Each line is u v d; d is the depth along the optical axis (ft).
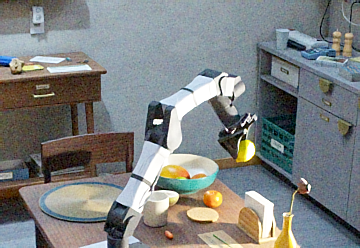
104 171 16.154
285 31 15.453
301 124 15.120
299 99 15.055
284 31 15.451
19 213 14.999
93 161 11.054
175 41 15.632
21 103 13.636
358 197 13.752
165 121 7.817
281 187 16.253
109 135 10.971
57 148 10.726
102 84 15.437
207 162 9.892
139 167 7.908
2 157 15.277
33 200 9.369
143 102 15.885
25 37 14.559
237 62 16.282
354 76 13.675
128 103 15.779
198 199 9.453
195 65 15.978
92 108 14.227
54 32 14.715
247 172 16.941
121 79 15.536
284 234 8.058
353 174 13.794
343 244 14.032
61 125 15.458
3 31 14.373
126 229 7.817
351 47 15.258
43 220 8.895
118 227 7.887
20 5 14.302
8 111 14.977
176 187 9.355
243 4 15.840
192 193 9.607
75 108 15.140
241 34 16.075
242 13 15.907
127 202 7.849
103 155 11.066
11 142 15.228
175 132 7.885
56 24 14.671
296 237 14.256
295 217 14.996
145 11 15.182
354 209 13.913
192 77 16.055
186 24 15.577
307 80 14.704
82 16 14.787
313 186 15.042
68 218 8.877
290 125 16.960
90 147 10.960
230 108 8.402
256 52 16.348
